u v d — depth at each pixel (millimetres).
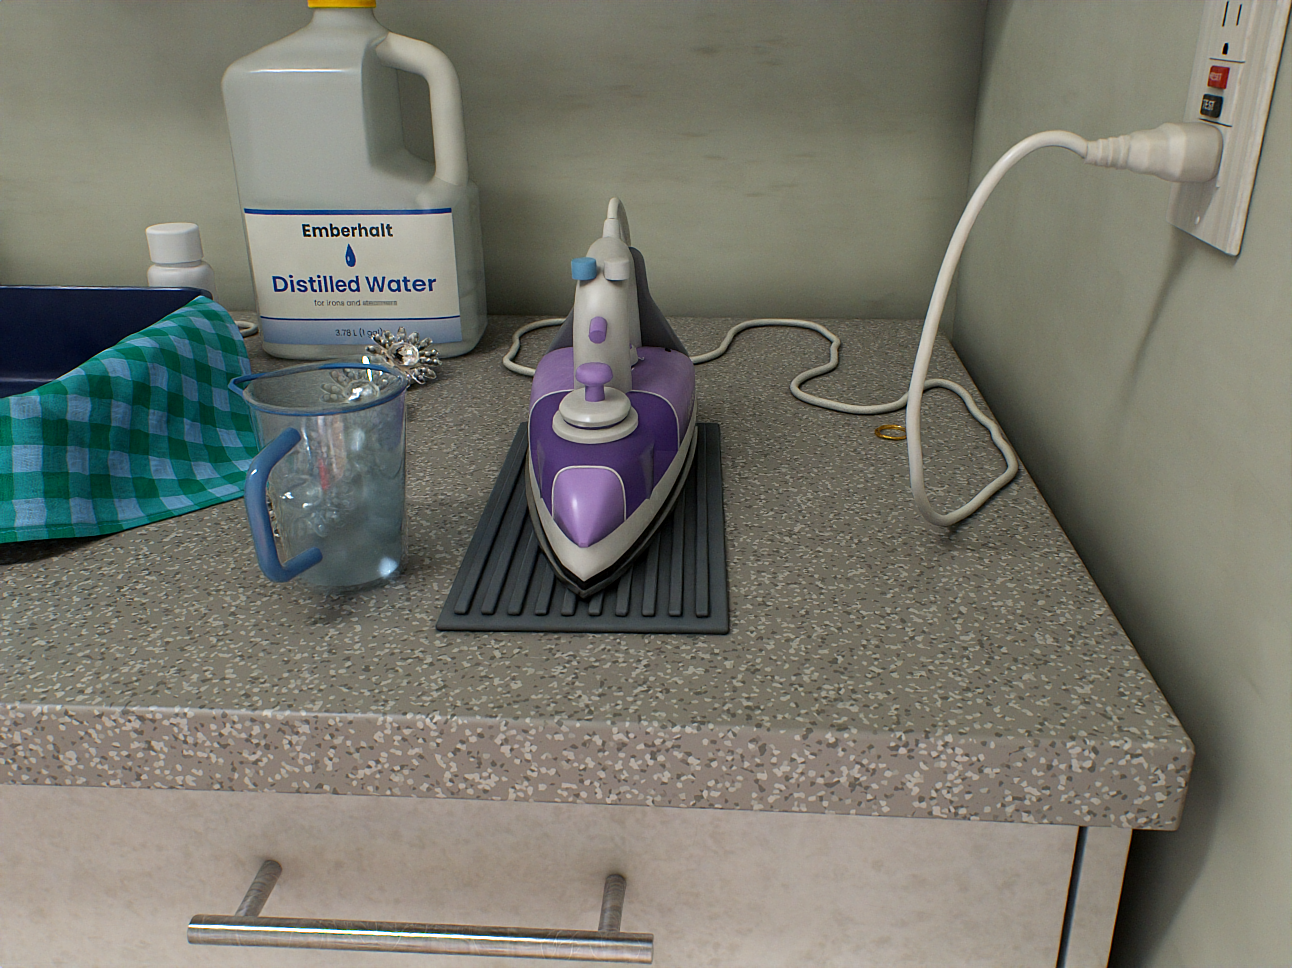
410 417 756
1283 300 400
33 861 536
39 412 571
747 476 659
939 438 713
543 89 939
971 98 919
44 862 536
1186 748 422
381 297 850
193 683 464
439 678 466
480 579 536
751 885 513
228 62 949
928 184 947
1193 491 472
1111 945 562
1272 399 406
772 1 901
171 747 454
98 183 997
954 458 682
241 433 700
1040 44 730
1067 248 658
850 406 754
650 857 511
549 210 978
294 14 930
